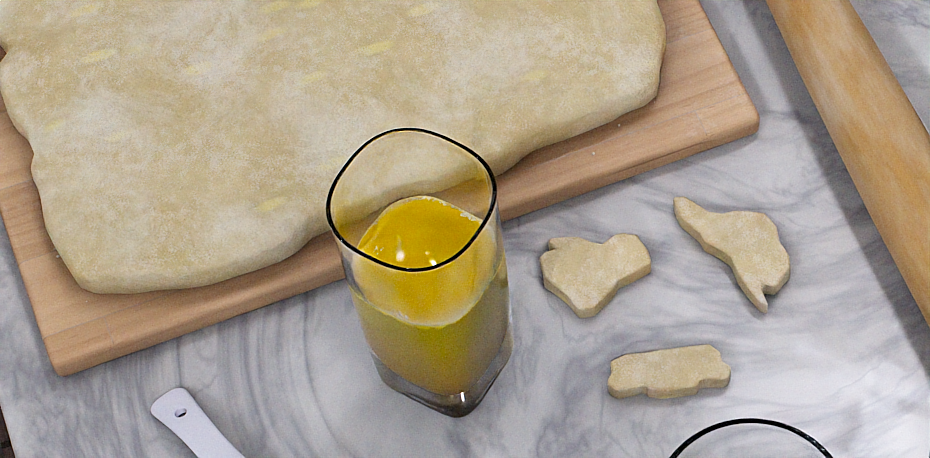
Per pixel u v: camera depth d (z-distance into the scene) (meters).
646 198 1.027
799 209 1.028
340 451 0.959
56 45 1.002
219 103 0.993
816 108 1.055
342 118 0.993
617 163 1.017
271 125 0.990
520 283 1.002
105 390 0.967
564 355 0.986
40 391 0.965
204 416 0.949
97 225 0.963
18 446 0.953
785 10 1.041
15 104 0.992
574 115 1.005
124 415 0.962
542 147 1.018
